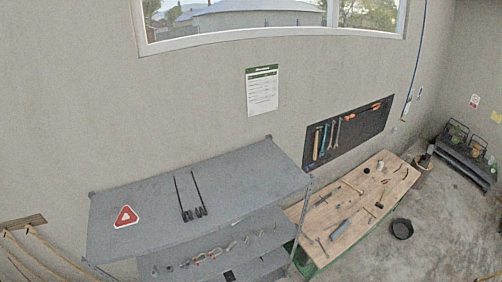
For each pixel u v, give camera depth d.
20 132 0.493
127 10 0.607
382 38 1.471
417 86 2.466
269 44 1.011
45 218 0.707
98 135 0.771
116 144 0.842
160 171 1.048
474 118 2.769
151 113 0.875
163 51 0.810
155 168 1.022
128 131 0.850
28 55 0.411
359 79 1.558
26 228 0.554
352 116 1.681
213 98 1.009
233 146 1.229
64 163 0.708
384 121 2.227
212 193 0.910
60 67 0.542
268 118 1.260
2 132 0.404
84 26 0.534
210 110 1.033
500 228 1.449
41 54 0.457
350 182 2.149
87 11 0.512
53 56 0.501
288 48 1.080
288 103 1.283
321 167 1.919
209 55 0.888
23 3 0.278
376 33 1.467
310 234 1.640
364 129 2.005
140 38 0.727
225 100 1.049
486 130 2.495
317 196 2.019
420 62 2.174
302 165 1.694
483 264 1.158
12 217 0.508
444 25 2.275
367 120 1.947
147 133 0.909
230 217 0.796
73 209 0.822
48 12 0.398
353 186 2.092
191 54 0.844
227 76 0.988
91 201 0.797
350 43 1.303
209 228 0.747
